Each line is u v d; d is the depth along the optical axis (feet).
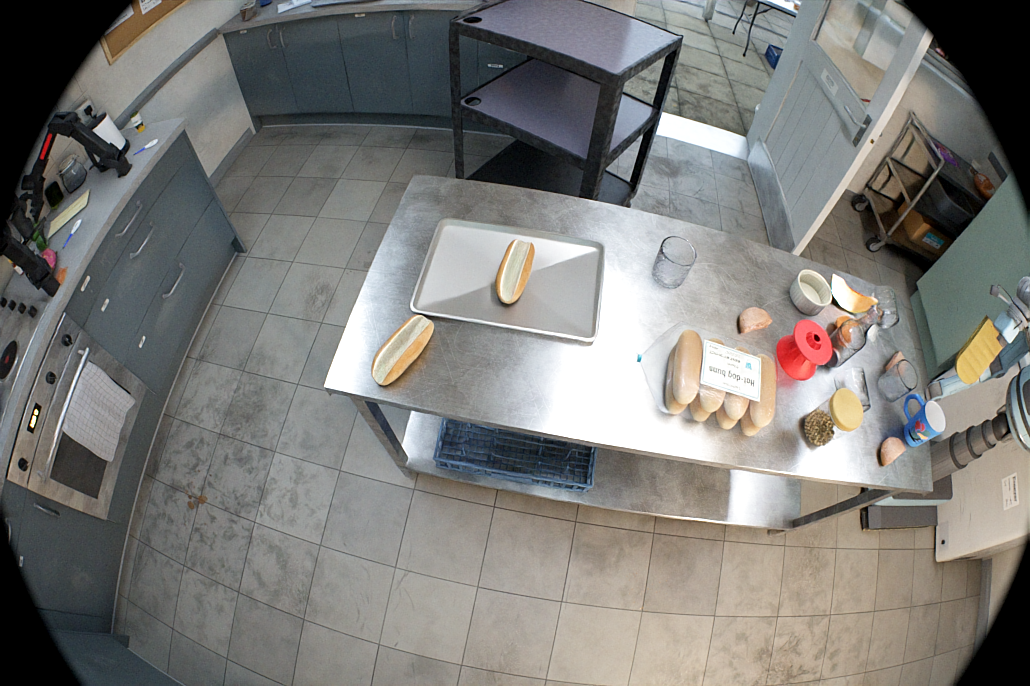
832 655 4.766
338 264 7.034
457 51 4.717
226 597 4.857
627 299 3.404
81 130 3.070
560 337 3.243
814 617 5.038
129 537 4.974
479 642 4.934
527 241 3.578
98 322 4.017
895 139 6.695
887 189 7.901
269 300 6.720
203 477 5.502
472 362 3.135
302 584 5.062
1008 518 3.678
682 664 4.846
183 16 4.834
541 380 3.104
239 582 4.969
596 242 3.544
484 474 5.064
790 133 6.751
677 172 8.332
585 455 5.281
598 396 3.075
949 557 4.832
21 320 3.056
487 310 3.300
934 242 7.147
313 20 6.060
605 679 4.775
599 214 3.749
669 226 3.747
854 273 7.657
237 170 8.053
